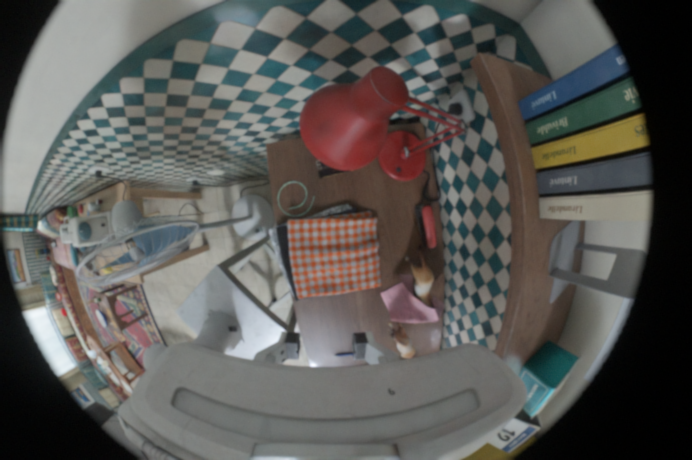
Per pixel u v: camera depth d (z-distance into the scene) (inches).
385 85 6.79
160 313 51.15
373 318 23.36
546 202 4.17
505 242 12.77
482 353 2.52
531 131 4.46
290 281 22.67
